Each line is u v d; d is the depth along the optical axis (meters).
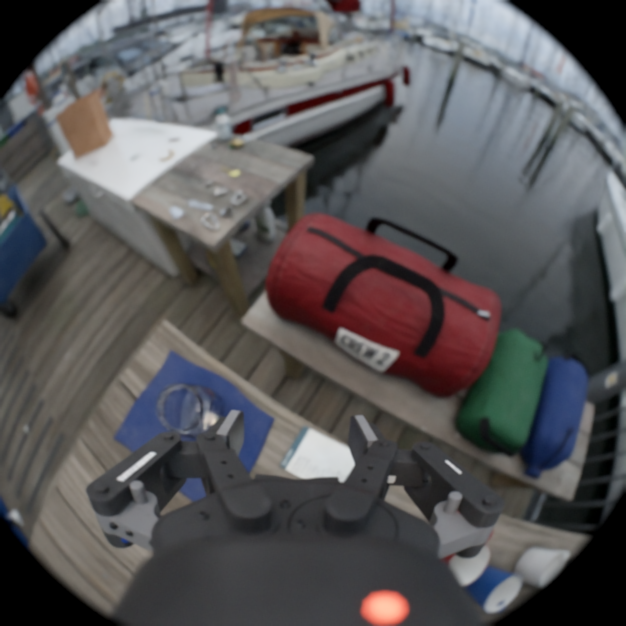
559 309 2.614
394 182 3.454
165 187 0.872
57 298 1.317
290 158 0.948
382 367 0.644
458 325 0.519
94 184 0.964
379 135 4.135
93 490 0.054
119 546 0.051
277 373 1.184
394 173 3.563
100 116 0.992
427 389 0.654
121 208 1.032
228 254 0.889
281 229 1.478
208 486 0.086
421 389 0.718
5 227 0.957
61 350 1.162
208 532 0.054
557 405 0.529
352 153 3.759
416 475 0.102
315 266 0.581
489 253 2.949
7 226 0.971
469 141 4.504
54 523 0.247
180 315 1.296
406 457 0.107
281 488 0.080
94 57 3.385
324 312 0.603
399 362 0.596
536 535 0.263
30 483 0.752
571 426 0.469
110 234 1.557
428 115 4.952
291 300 0.635
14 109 1.533
